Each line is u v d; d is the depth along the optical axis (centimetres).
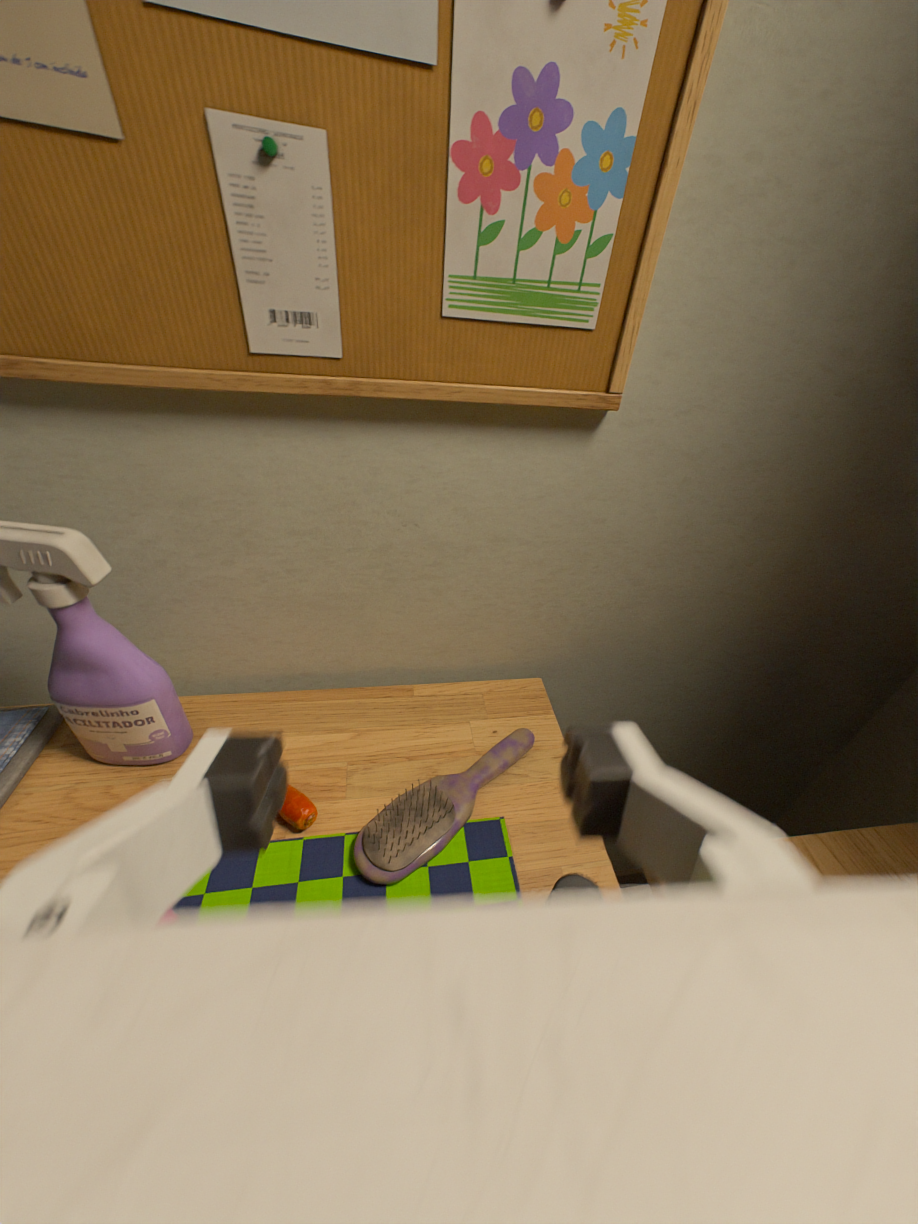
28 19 26.3
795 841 52.3
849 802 94.0
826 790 98.8
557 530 52.8
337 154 31.0
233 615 52.8
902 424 51.6
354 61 28.8
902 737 84.1
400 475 46.2
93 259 32.2
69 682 41.3
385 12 27.8
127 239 31.9
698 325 42.0
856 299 42.9
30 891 6.2
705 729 82.4
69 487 41.9
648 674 70.7
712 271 39.6
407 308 36.7
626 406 45.5
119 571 47.4
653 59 30.7
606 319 39.4
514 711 58.7
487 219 34.0
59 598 36.9
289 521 47.2
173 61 27.9
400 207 33.0
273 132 29.9
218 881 40.2
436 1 27.9
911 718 82.5
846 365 46.5
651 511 53.3
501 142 31.7
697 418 47.4
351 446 43.7
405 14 28.0
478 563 53.8
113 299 33.6
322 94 29.4
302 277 34.4
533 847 45.2
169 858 7.9
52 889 6.2
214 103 29.0
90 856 6.7
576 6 28.9
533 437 45.9
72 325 34.2
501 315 37.9
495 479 48.0
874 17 32.5
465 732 55.5
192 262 33.0
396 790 48.7
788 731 87.4
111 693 42.0
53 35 26.7
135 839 7.2
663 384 44.8
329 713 55.9
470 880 42.2
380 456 44.7
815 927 5.4
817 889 5.9
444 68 29.5
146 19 26.9
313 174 31.2
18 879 6.4
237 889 39.9
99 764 48.0
